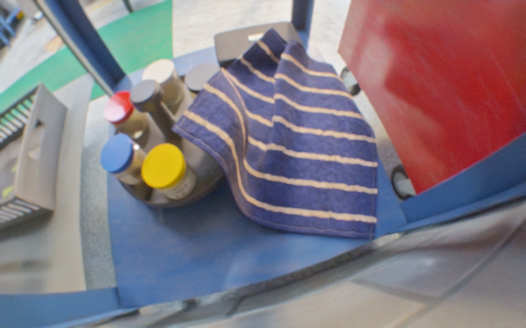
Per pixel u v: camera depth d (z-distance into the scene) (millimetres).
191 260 297
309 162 350
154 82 246
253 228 316
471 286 106
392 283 205
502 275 90
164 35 818
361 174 341
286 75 384
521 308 52
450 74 247
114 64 404
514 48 138
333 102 394
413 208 293
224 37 414
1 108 743
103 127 649
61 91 497
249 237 311
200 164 323
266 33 374
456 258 172
